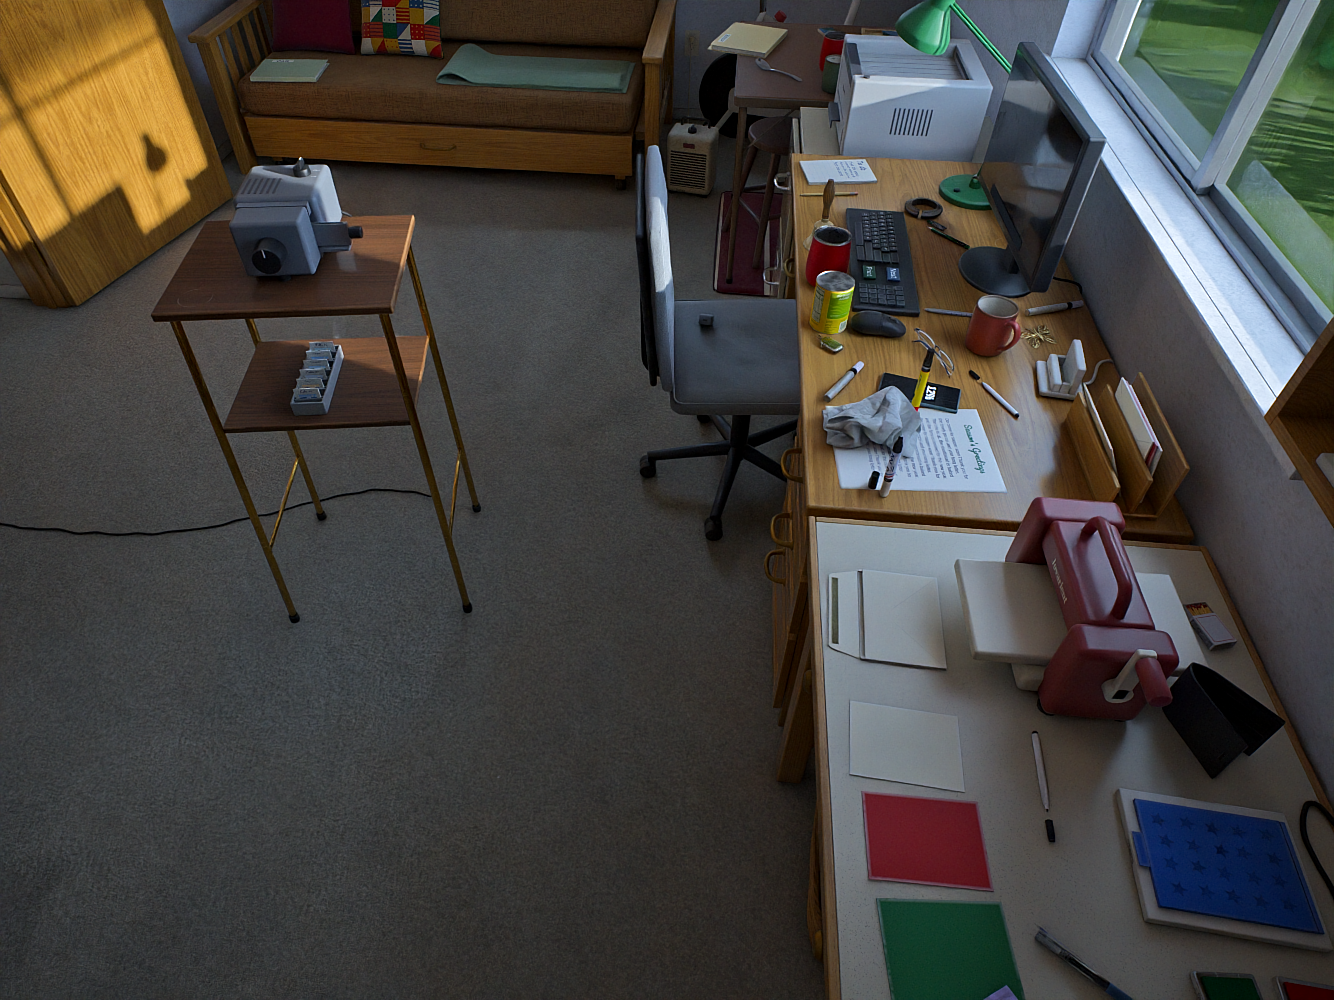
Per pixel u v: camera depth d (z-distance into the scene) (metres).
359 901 1.657
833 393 1.565
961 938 0.917
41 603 2.150
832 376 1.625
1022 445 1.493
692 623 2.129
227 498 2.415
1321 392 0.871
